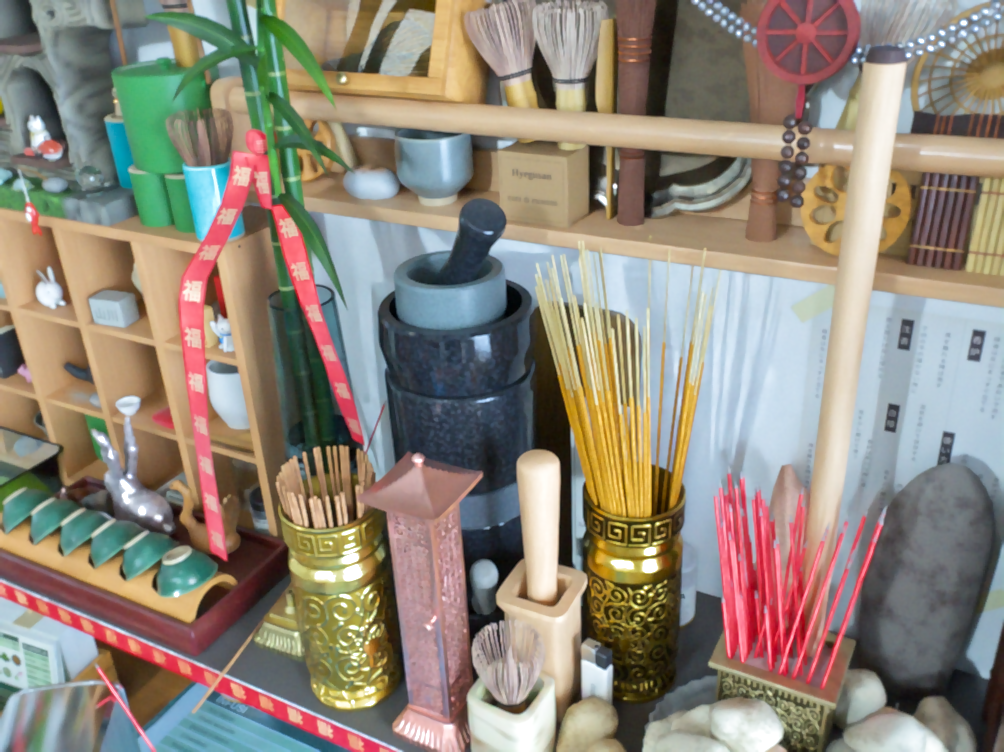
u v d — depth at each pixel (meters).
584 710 0.788
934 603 0.766
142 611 0.929
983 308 0.721
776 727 0.701
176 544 0.957
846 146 0.638
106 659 1.198
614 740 0.768
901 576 0.771
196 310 0.749
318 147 0.722
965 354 0.740
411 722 0.813
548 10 0.712
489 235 0.706
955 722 0.764
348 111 0.820
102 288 1.042
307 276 0.805
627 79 0.719
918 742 0.690
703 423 0.881
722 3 0.711
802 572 0.717
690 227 0.761
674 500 0.763
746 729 0.701
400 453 0.829
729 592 0.732
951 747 0.754
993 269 0.645
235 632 0.944
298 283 0.813
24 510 1.013
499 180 0.783
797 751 0.741
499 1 0.779
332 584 0.779
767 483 0.875
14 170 1.048
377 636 0.820
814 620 0.689
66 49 0.952
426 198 0.840
